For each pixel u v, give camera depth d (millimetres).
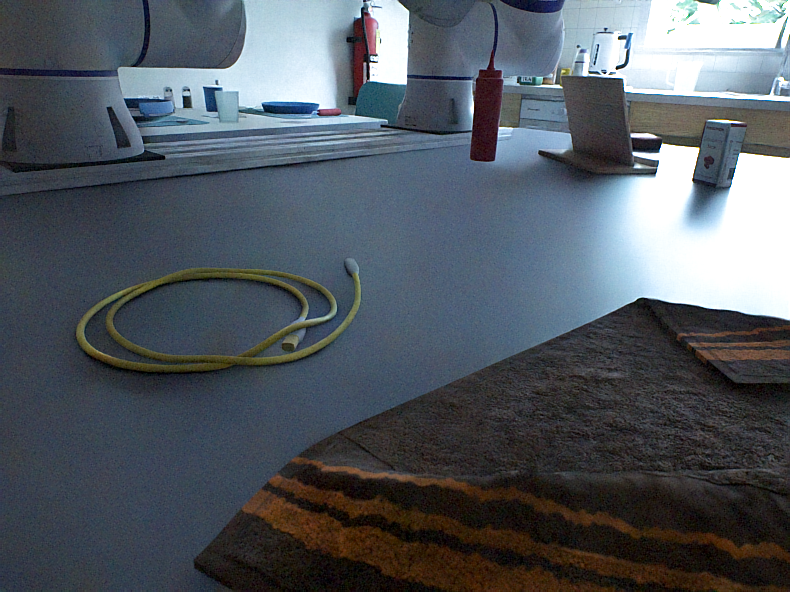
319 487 235
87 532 222
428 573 198
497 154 1232
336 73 2885
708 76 2945
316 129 1872
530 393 320
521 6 1235
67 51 742
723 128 917
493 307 444
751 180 1027
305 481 242
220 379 331
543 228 670
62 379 326
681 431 291
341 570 204
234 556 209
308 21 2681
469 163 1105
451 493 208
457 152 1241
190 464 261
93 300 432
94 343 368
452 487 210
